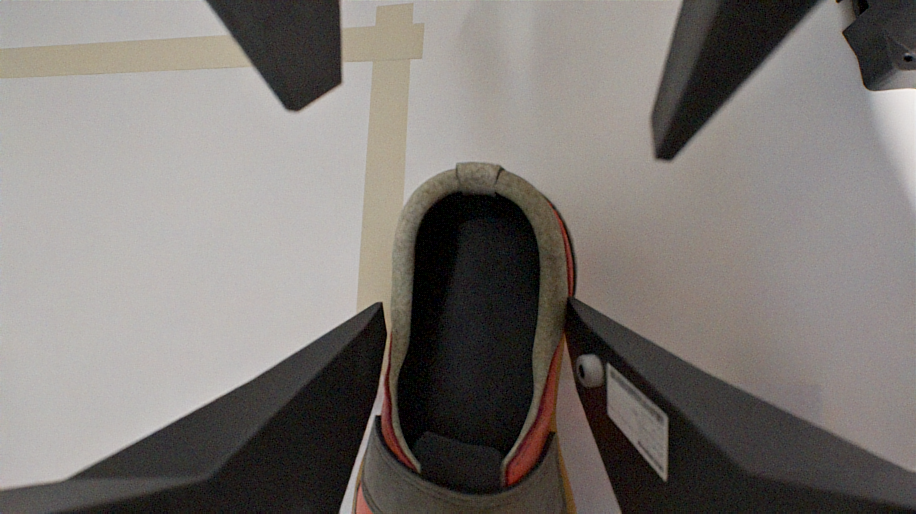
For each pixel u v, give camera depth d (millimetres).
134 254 150
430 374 119
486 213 123
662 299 121
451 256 125
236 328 140
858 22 120
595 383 74
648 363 63
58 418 144
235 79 156
